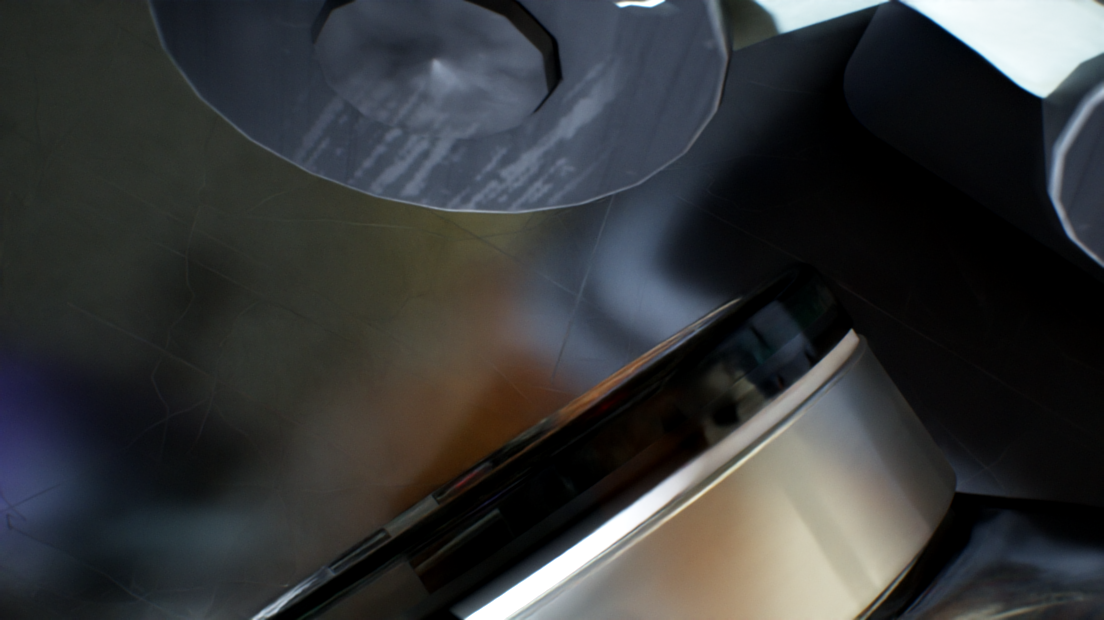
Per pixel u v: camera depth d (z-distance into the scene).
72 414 0.222
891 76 0.253
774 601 0.138
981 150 0.258
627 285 0.254
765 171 0.268
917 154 0.268
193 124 0.240
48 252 0.228
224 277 0.234
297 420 0.232
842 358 0.160
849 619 0.141
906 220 0.273
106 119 0.236
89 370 0.225
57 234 0.229
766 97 0.272
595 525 0.135
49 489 0.219
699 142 0.265
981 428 0.266
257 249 0.237
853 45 0.280
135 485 0.222
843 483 0.147
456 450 0.238
